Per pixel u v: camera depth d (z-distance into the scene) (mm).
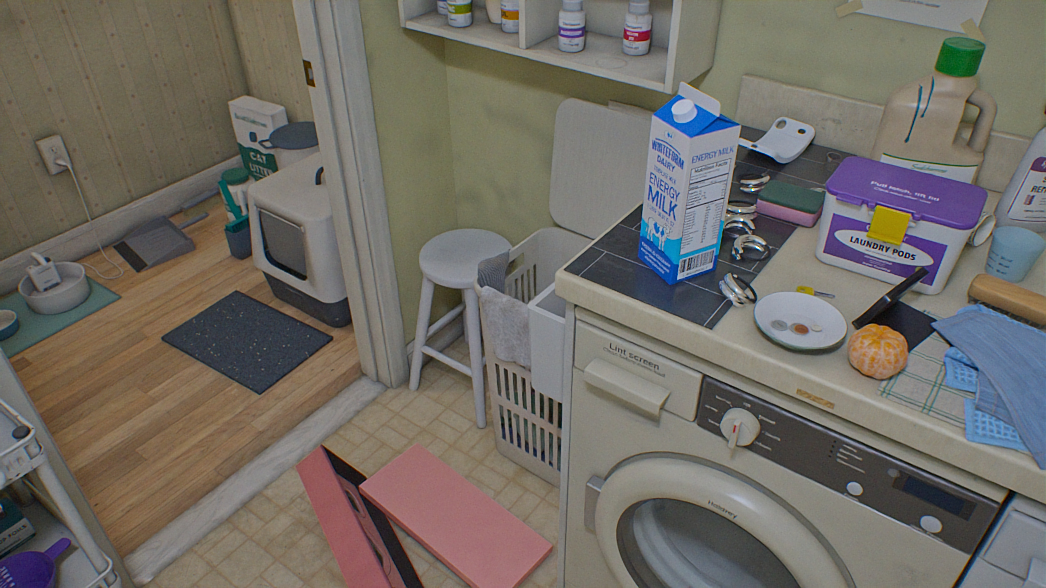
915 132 1149
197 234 2913
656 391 1118
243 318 2482
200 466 2001
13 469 1032
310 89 1746
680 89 989
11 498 1353
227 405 2180
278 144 2694
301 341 2386
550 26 1568
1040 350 902
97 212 2783
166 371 2297
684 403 1113
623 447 1257
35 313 2524
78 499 1483
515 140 1908
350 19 1603
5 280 2592
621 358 1146
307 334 2413
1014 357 904
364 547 1570
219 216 3019
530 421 1845
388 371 2190
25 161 2522
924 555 992
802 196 1207
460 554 1732
